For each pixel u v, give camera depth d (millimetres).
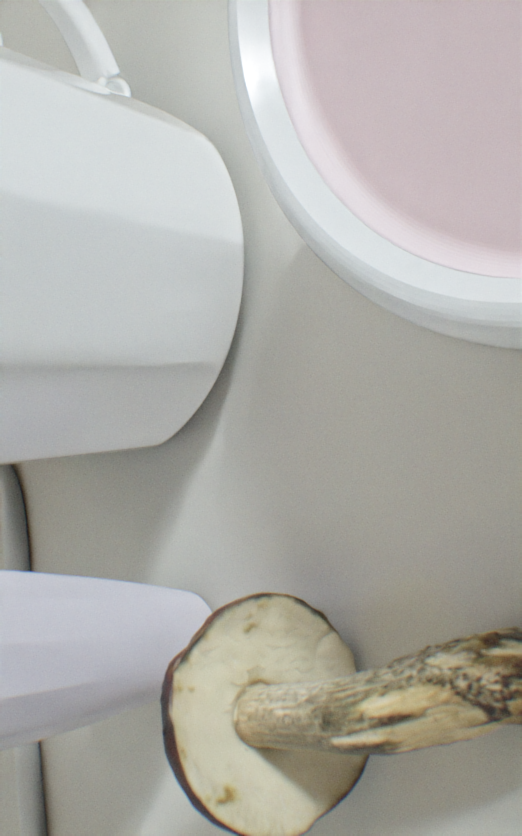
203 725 143
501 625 141
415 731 128
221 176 189
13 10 282
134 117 180
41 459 179
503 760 137
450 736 129
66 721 161
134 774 201
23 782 223
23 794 223
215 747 143
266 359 185
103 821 207
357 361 168
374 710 130
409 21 116
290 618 155
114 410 177
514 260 101
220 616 149
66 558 229
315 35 128
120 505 215
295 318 181
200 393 187
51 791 224
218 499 191
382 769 153
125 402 177
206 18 211
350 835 156
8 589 160
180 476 200
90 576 221
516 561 140
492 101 106
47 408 167
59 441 176
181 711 141
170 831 190
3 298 151
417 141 113
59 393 165
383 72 118
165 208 173
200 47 212
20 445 170
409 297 104
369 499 163
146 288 170
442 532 151
